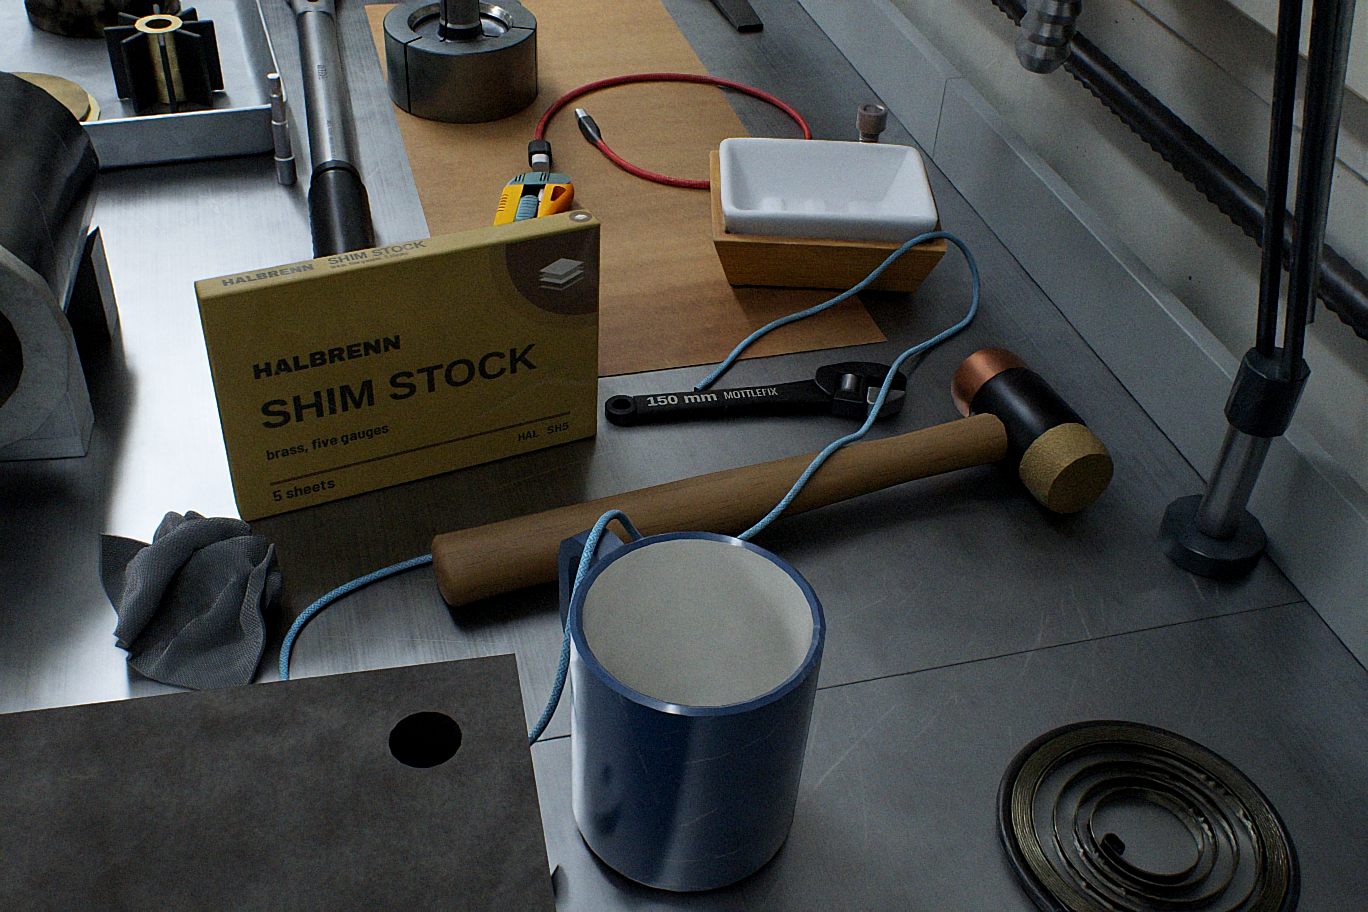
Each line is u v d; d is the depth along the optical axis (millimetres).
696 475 668
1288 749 560
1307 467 612
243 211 828
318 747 356
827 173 824
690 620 518
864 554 632
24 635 571
